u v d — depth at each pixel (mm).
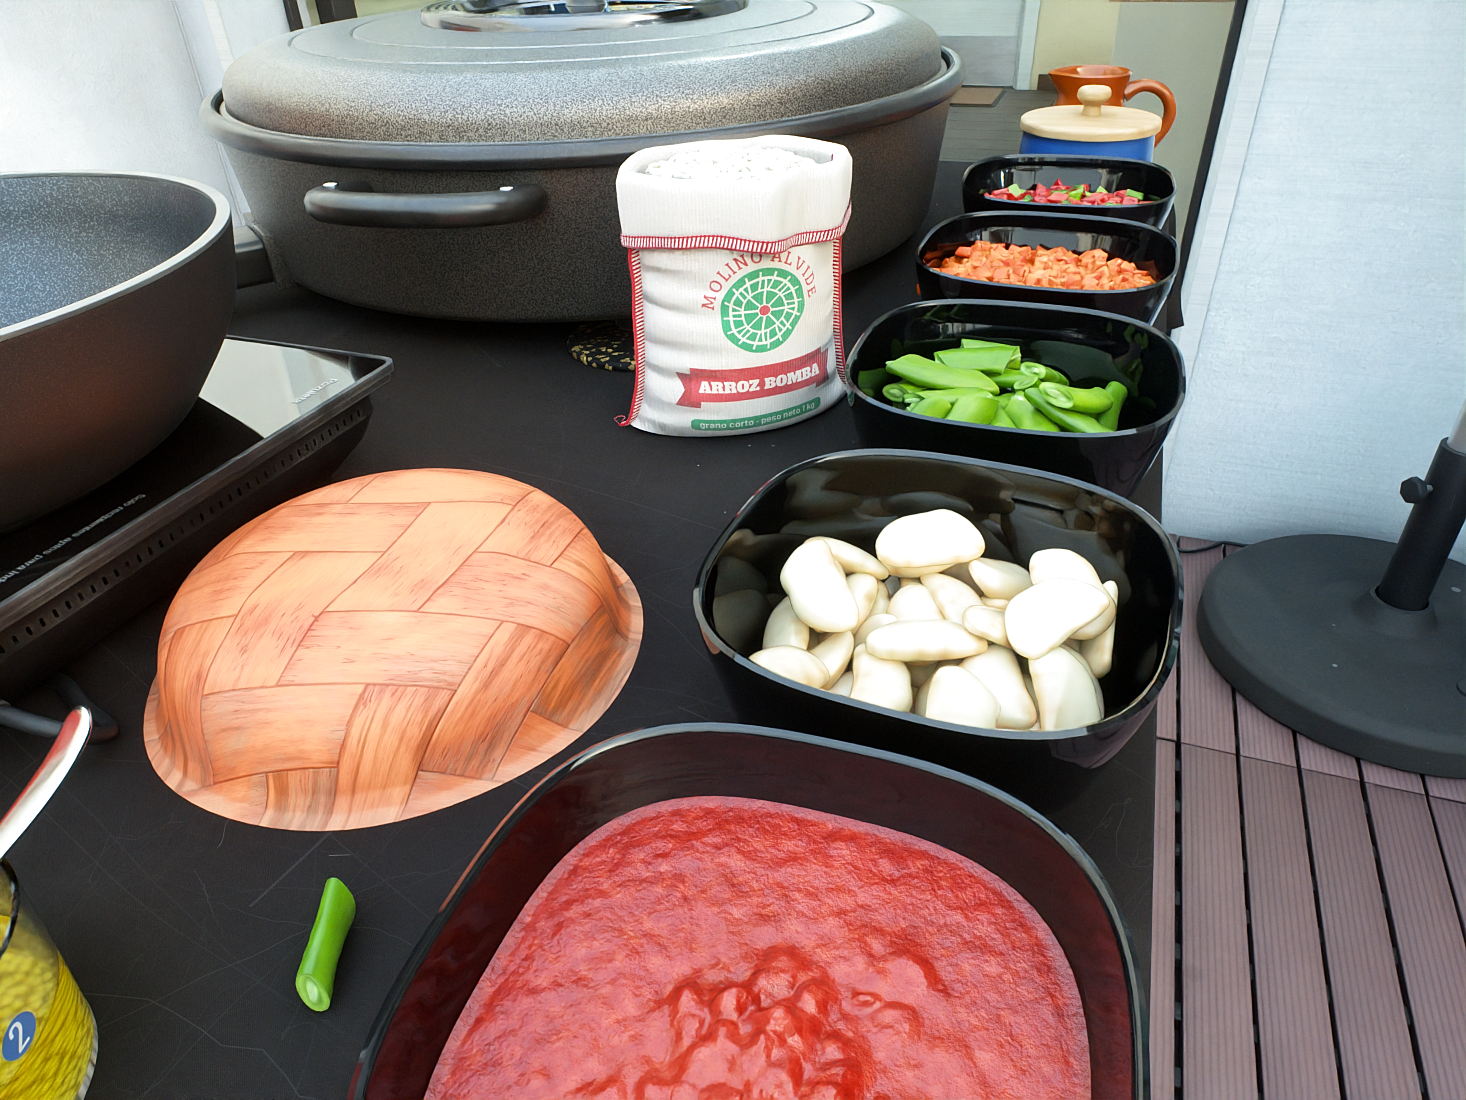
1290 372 1579
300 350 521
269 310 755
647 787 269
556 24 679
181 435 442
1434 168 1369
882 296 732
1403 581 1392
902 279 761
